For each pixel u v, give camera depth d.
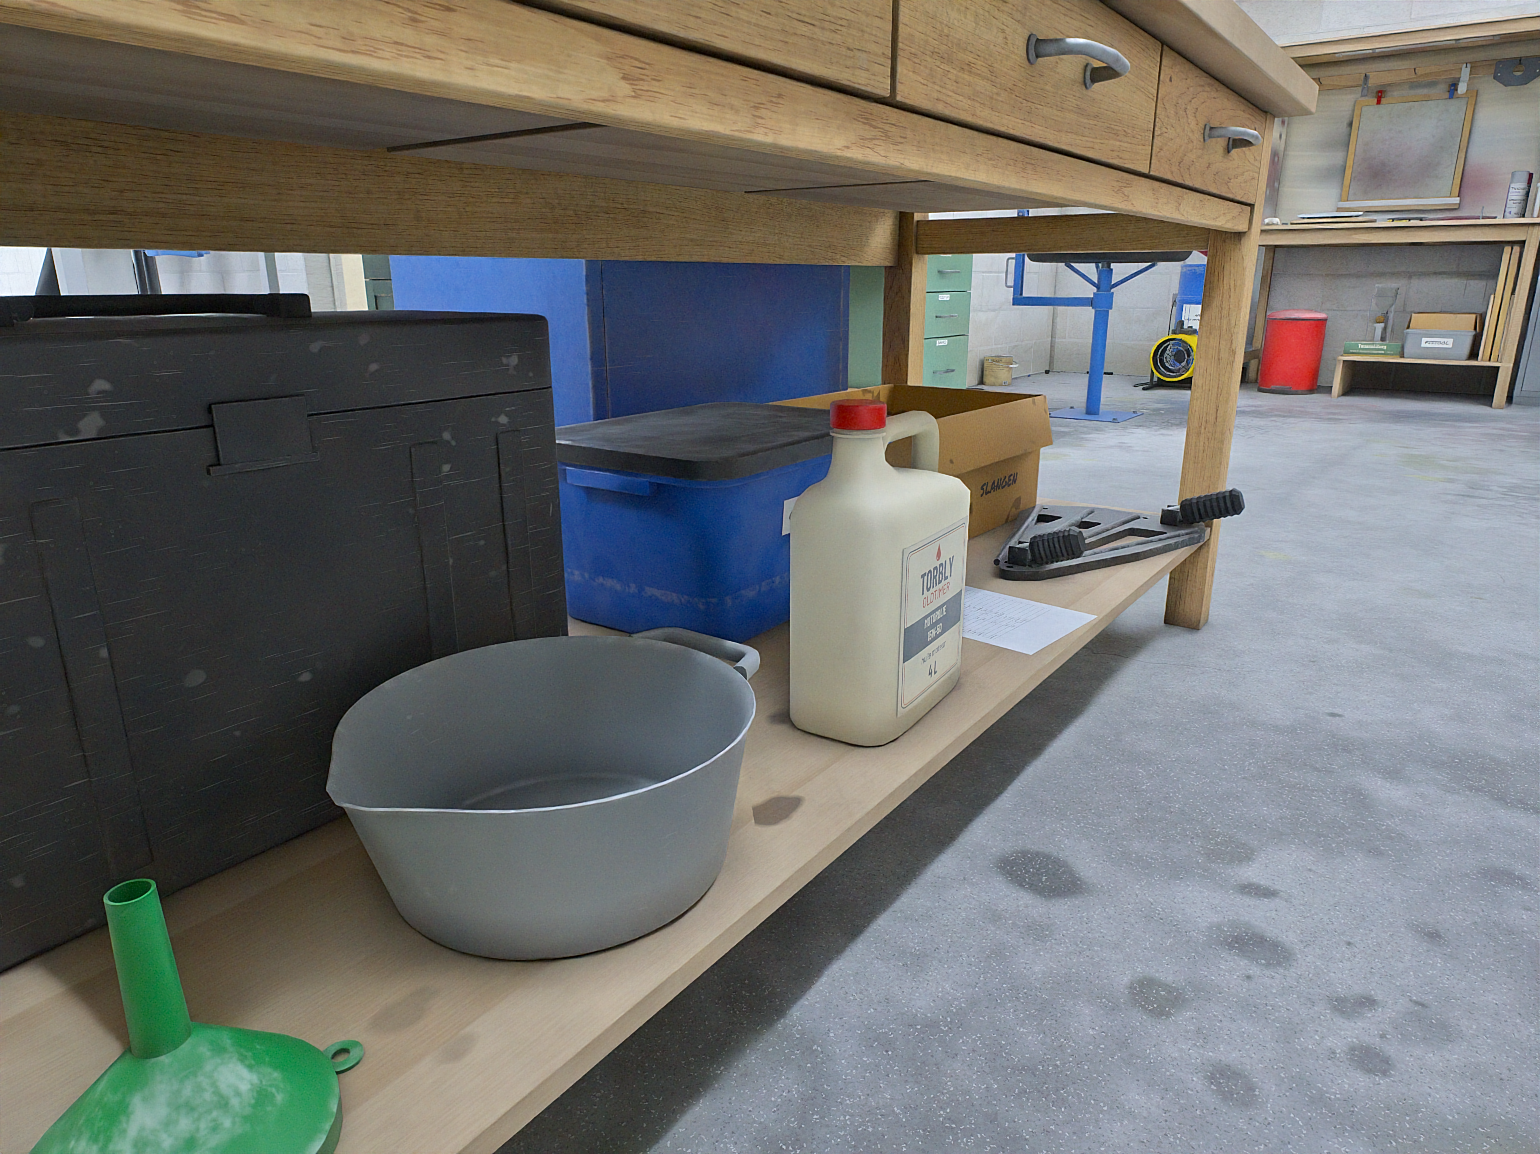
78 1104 0.427
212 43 0.298
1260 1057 0.742
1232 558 2.068
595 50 0.415
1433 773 1.169
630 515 1.047
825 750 0.840
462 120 0.723
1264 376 5.078
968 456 1.430
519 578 0.829
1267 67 1.159
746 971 0.834
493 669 0.756
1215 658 1.523
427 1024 0.531
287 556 0.665
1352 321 5.280
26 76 0.567
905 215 1.778
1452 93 4.661
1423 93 4.753
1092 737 1.260
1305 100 1.374
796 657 0.857
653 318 1.438
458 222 1.046
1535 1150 0.663
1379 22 4.917
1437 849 1.013
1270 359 5.029
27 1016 0.537
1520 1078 0.723
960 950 0.860
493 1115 0.473
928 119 0.649
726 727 0.710
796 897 0.934
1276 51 1.182
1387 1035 0.764
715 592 1.025
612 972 0.571
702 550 1.007
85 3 0.269
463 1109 0.477
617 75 0.427
